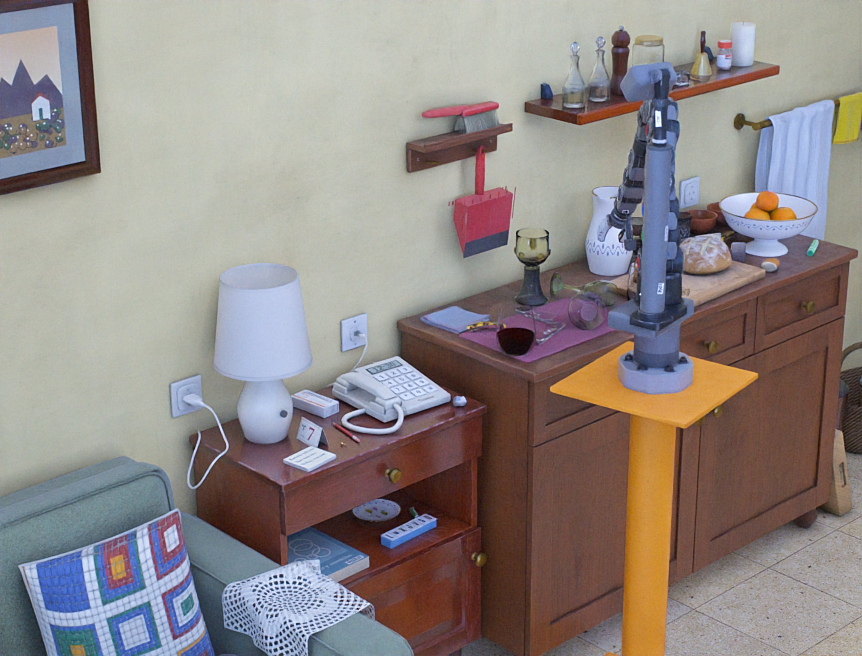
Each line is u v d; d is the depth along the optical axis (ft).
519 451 13.268
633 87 11.322
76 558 10.968
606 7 14.749
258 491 12.249
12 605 10.907
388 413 12.868
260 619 11.309
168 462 12.726
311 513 12.253
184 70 11.905
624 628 13.116
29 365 11.664
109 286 11.947
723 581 15.616
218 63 12.088
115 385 12.206
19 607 10.935
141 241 12.034
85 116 11.357
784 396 15.461
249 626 11.523
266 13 12.263
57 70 11.148
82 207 11.624
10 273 11.372
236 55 12.178
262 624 11.283
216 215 12.430
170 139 11.976
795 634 14.756
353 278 13.532
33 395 11.750
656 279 11.706
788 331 15.178
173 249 12.244
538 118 14.524
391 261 13.771
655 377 12.139
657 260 11.657
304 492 12.150
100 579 10.942
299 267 13.112
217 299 12.641
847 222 18.294
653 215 11.547
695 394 12.184
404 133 13.501
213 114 12.175
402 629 13.273
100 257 11.832
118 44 11.483
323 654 10.997
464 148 13.932
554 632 13.953
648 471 12.520
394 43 13.180
